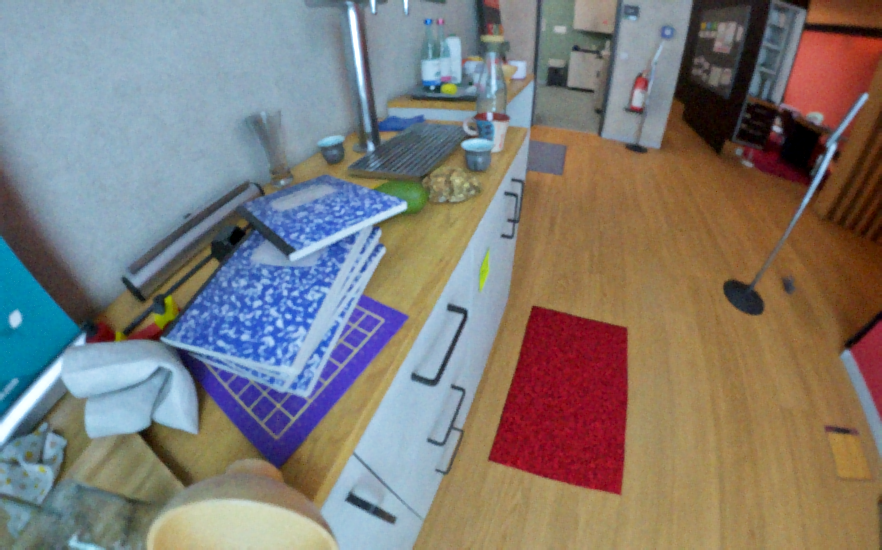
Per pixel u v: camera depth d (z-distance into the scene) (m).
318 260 0.370
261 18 0.551
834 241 1.840
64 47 0.238
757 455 0.825
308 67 0.734
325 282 0.340
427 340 0.426
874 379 0.772
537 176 2.700
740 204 2.326
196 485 0.138
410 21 1.112
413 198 0.524
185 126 0.484
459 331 0.441
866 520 0.456
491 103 1.030
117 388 0.228
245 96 0.591
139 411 0.235
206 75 0.488
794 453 0.778
